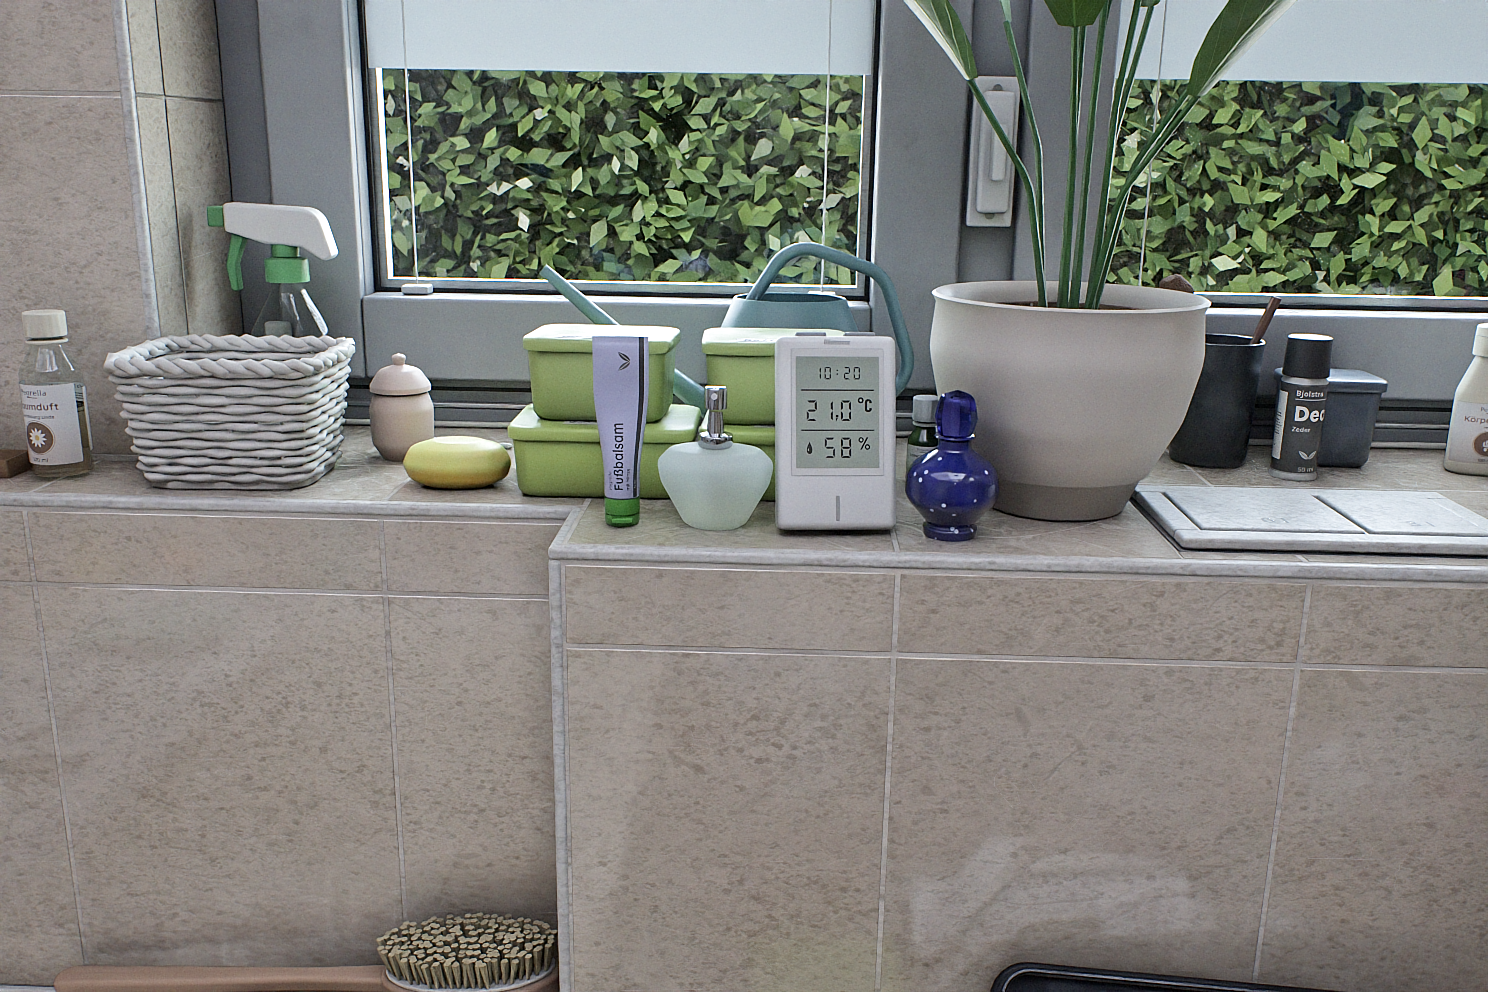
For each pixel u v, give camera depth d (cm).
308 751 95.4
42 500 90.8
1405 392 110.6
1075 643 81.4
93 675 94.3
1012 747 83.5
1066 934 87.0
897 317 103.2
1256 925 86.3
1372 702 81.8
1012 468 86.4
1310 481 100.3
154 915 99.5
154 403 89.9
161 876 98.6
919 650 81.9
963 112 105.8
